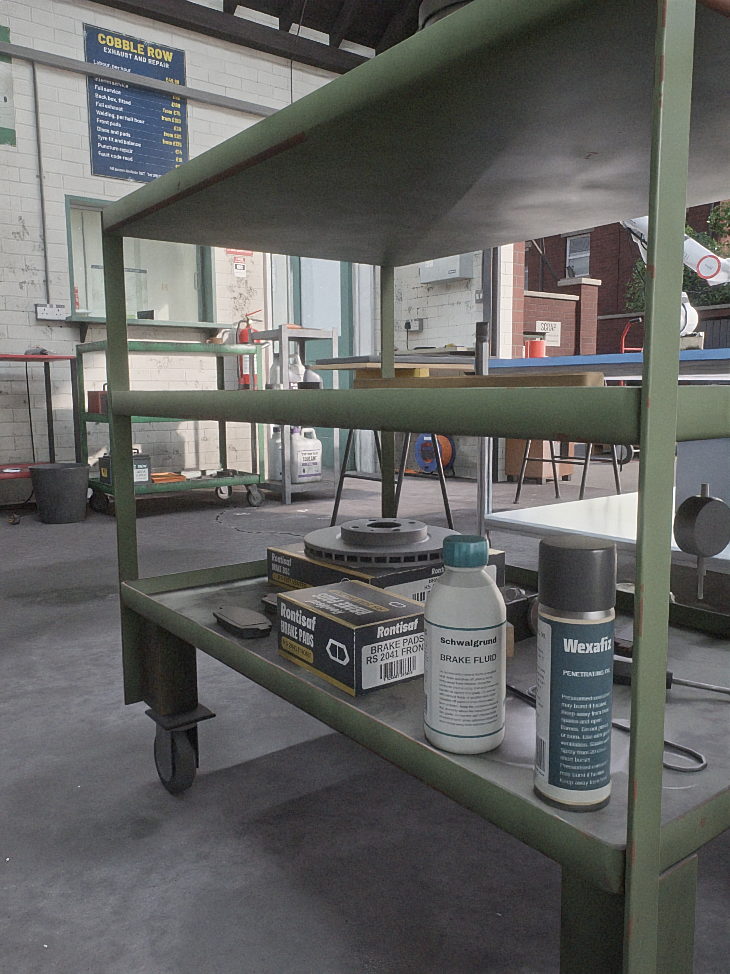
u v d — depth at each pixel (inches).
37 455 172.69
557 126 26.35
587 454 152.81
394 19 209.04
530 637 39.29
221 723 57.45
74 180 172.03
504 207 37.98
